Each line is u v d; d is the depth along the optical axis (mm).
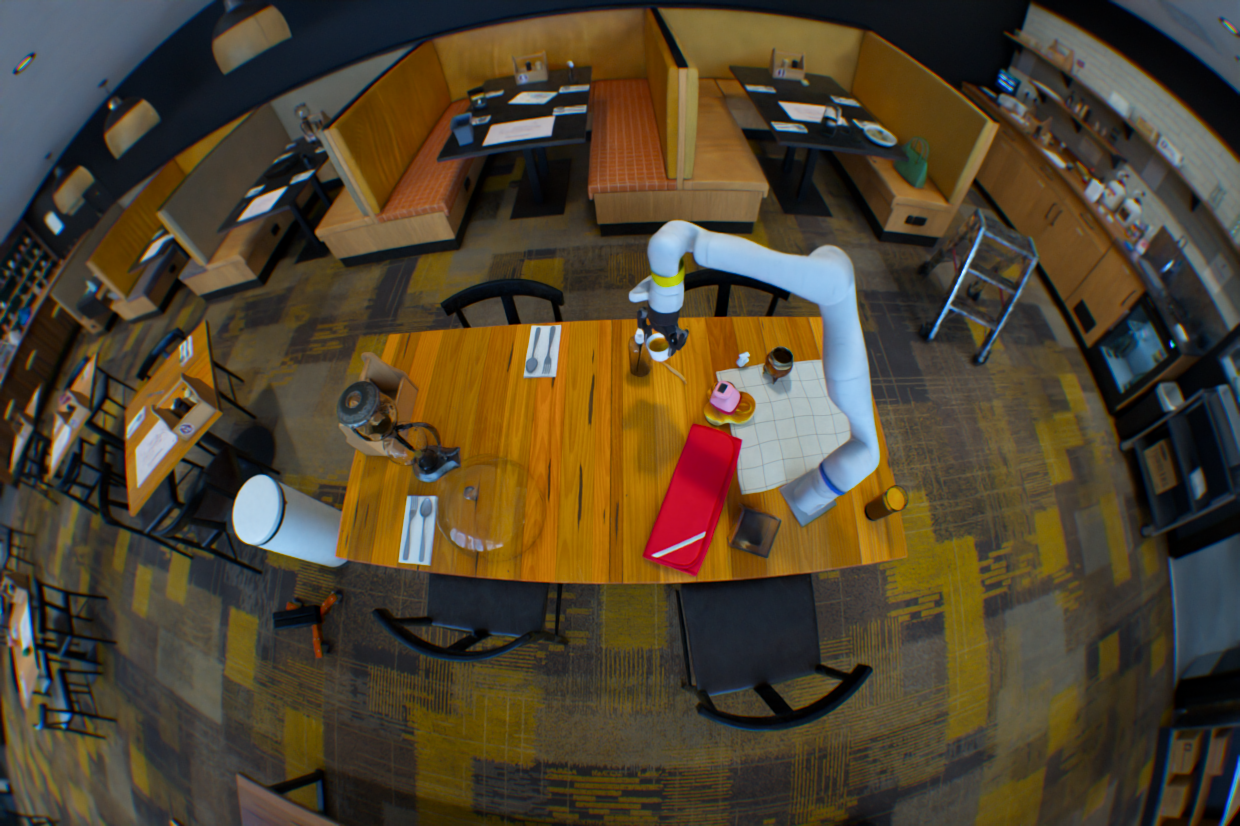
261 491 1378
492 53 2952
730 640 1141
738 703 1377
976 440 1774
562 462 1200
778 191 2860
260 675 1485
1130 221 1317
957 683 1207
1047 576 1320
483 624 1233
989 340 1849
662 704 1414
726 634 1152
